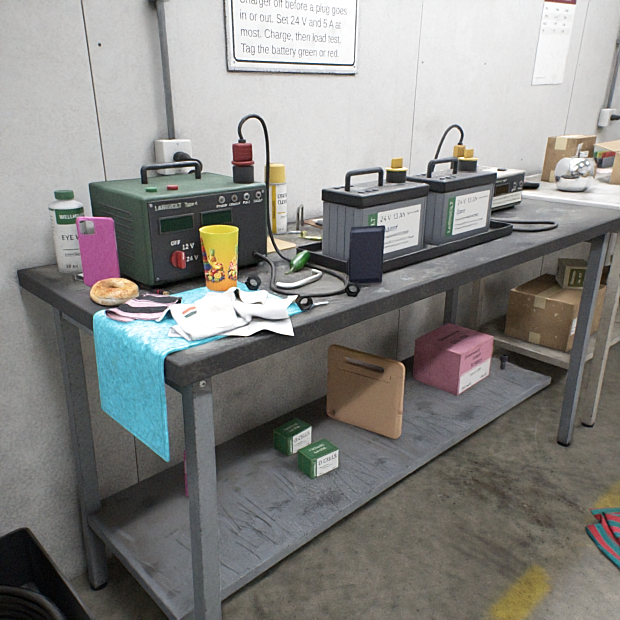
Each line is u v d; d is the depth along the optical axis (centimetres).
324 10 182.9
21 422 152.6
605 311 237.4
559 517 201.9
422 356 231.6
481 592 172.1
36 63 134.0
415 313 261.0
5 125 133.0
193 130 163.6
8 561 141.4
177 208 124.8
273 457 186.7
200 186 133.2
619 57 318.9
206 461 110.2
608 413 265.5
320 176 200.3
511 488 215.1
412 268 145.7
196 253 130.9
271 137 182.1
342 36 190.3
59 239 136.0
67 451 163.3
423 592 171.5
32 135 137.0
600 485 218.4
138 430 109.6
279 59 176.1
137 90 150.4
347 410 203.6
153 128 155.7
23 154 136.7
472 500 208.4
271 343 106.6
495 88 256.4
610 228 198.6
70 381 148.6
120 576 176.2
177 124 159.9
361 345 240.4
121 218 127.2
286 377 214.9
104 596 169.9
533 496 211.4
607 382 292.7
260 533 155.9
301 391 222.5
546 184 267.7
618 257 229.4
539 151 296.3
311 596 169.4
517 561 183.3
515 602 169.4
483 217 175.8
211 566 118.5
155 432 104.5
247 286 127.1
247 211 137.5
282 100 181.4
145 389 103.5
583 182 243.6
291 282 134.5
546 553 186.8
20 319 145.6
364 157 212.6
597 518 201.9
